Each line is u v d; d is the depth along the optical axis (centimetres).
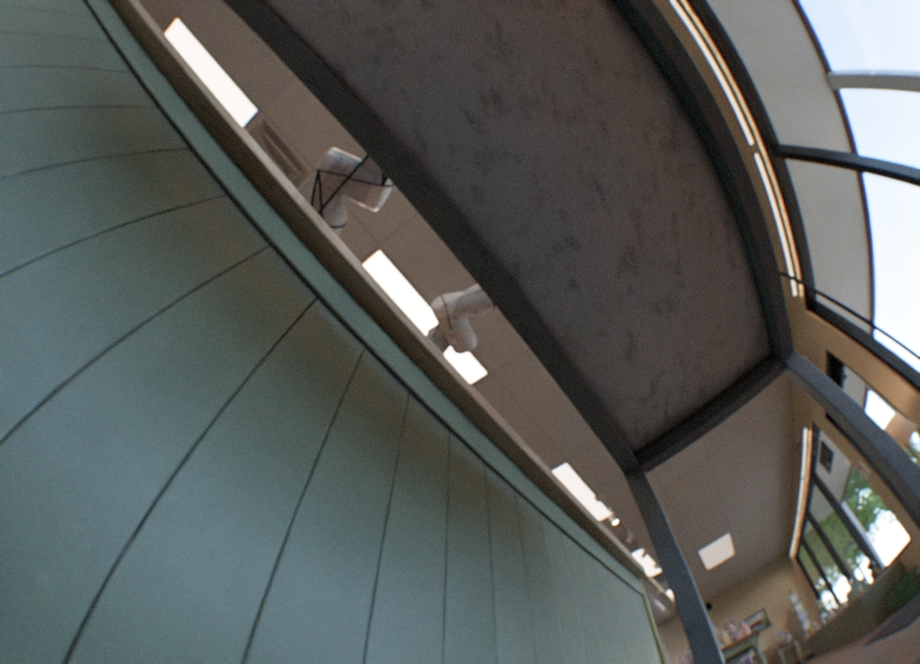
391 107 40.7
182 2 150.7
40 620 5.7
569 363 51.4
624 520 352.9
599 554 78.5
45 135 17.8
